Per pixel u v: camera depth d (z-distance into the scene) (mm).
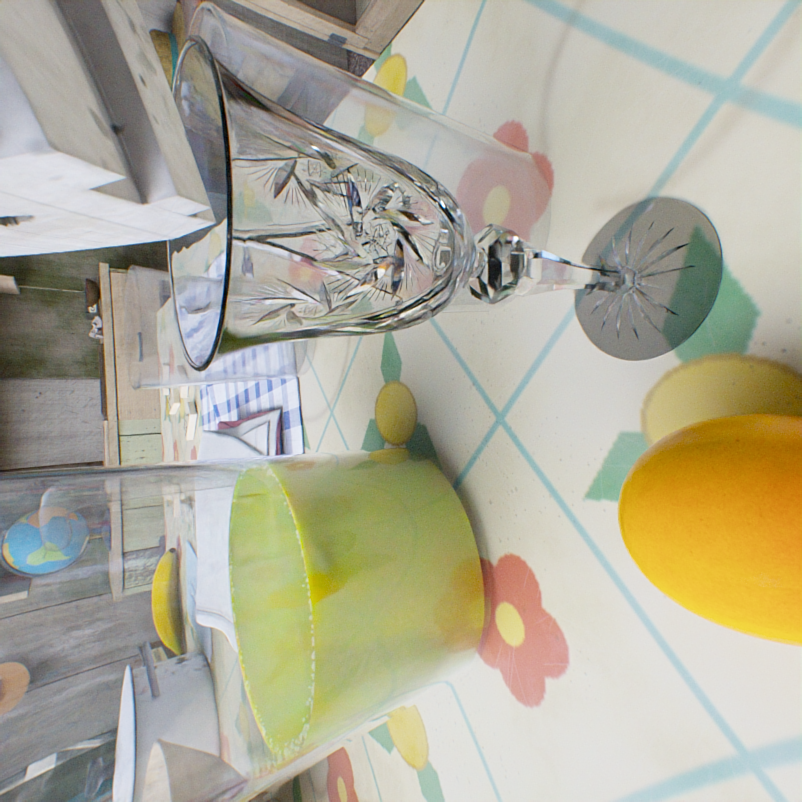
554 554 191
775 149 129
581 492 178
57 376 2079
